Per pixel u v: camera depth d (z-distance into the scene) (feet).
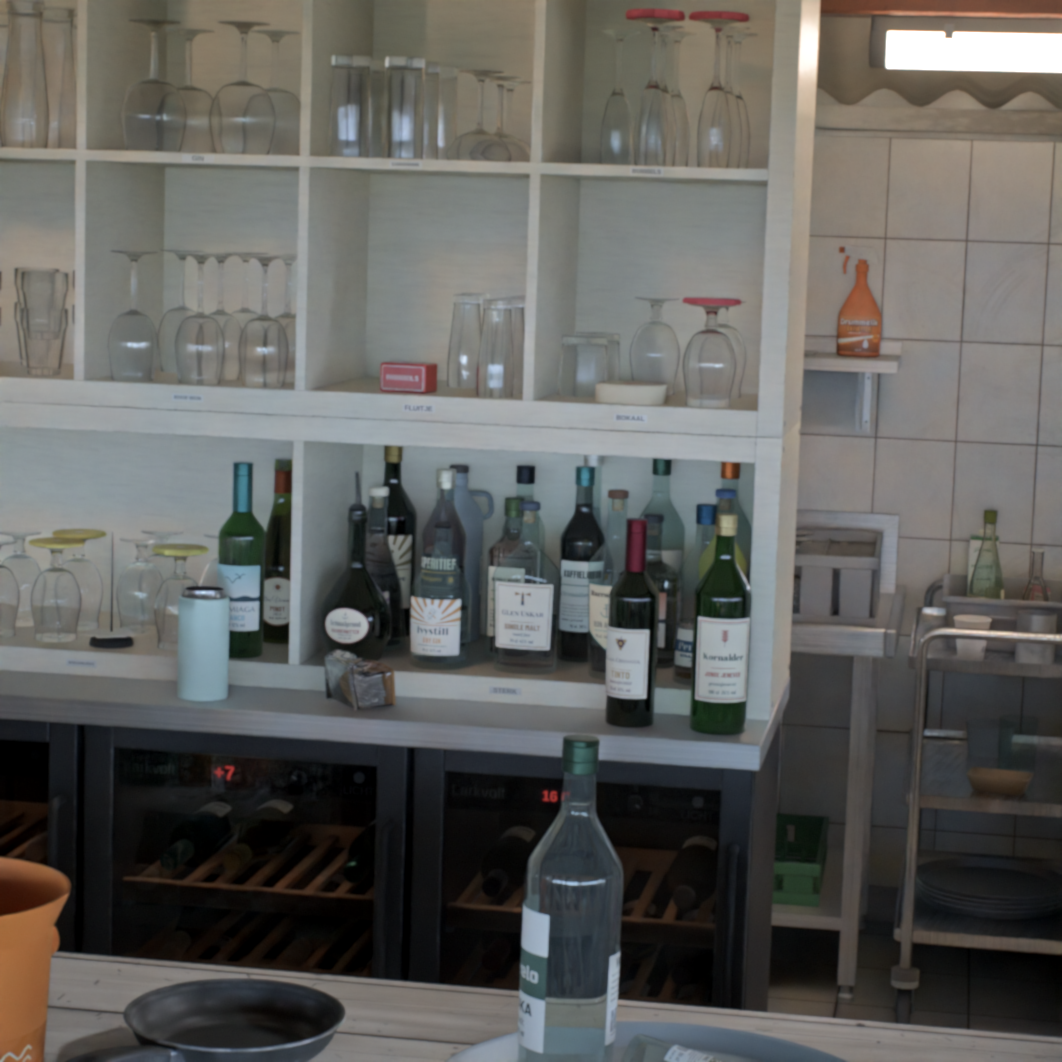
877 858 21.111
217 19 13.553
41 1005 6.590
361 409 12.371
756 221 13.178
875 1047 7.830
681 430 12.107
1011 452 20.524
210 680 12.196
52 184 13.822
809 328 20.691
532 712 12.214
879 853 21.103
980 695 20.800
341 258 12.997
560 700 12.369
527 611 12.474
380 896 11.916
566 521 13.543
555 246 12.633
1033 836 20.861
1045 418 20.444
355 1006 8.066
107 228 12.839
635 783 11.794
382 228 13.530
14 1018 6.477
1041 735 20.752
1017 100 20.198
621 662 11.868
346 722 11.953
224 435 12.509
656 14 11.942
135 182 13.227
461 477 13.373
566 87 12.705
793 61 11.810
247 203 13.643
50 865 12.190
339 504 13.234
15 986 6.461
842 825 21.130
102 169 12.718
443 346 13.547
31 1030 6.549
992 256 20.367
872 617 18.779
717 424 12.074
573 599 12.864
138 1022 7.589
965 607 18.615
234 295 13.717
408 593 13.474
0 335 13.977
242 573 12.634
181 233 13.728
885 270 20.529
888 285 20.538
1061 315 20.326
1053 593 19.713
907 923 18.070
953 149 20.321
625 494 12.388
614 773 11.804
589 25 13.209
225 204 13.665
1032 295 20.348
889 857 21.093
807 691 21.048
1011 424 20.497
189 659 12.183
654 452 12.143
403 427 12.345
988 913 18.703
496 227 13.421
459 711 12.179
